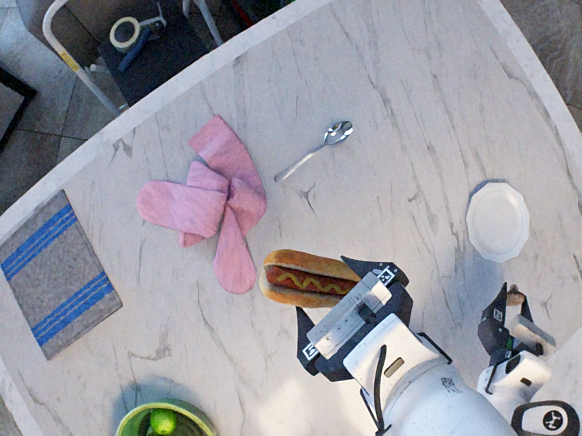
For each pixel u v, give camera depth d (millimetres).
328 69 913
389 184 899
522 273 889
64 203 884
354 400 870
